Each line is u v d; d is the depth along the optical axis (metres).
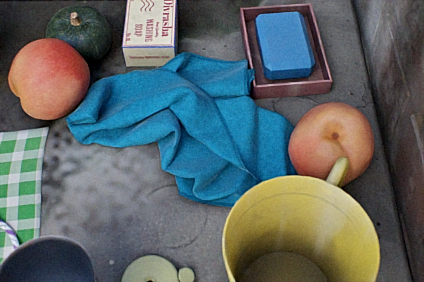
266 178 0.551
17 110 0.600
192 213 0.533
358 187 0.550
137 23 0.629
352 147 0.494
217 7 0.690
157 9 0.641
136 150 0.572
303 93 0.610
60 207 0.536
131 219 0.529
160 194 0.544
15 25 0.670
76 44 0.598
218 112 0.580
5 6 0.688
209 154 0.553
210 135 0.562
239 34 0.665
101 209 0.535
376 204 0.540
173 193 0.545
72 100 0.556
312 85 0.600
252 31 0.663
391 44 0.567
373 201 0.542
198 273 0.500
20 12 0.682
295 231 0.481
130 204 0.538
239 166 0.538
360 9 0.691
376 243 0.394
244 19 0.648
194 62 0.632
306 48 0.609
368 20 0.651
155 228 0.524
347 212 0.425
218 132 0.566
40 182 0.549
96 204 0.538
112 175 0.556
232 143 0.552
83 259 0.422
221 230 0.524
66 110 0.562
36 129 0.584
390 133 0.572
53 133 0.583
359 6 0.696
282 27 0.627
